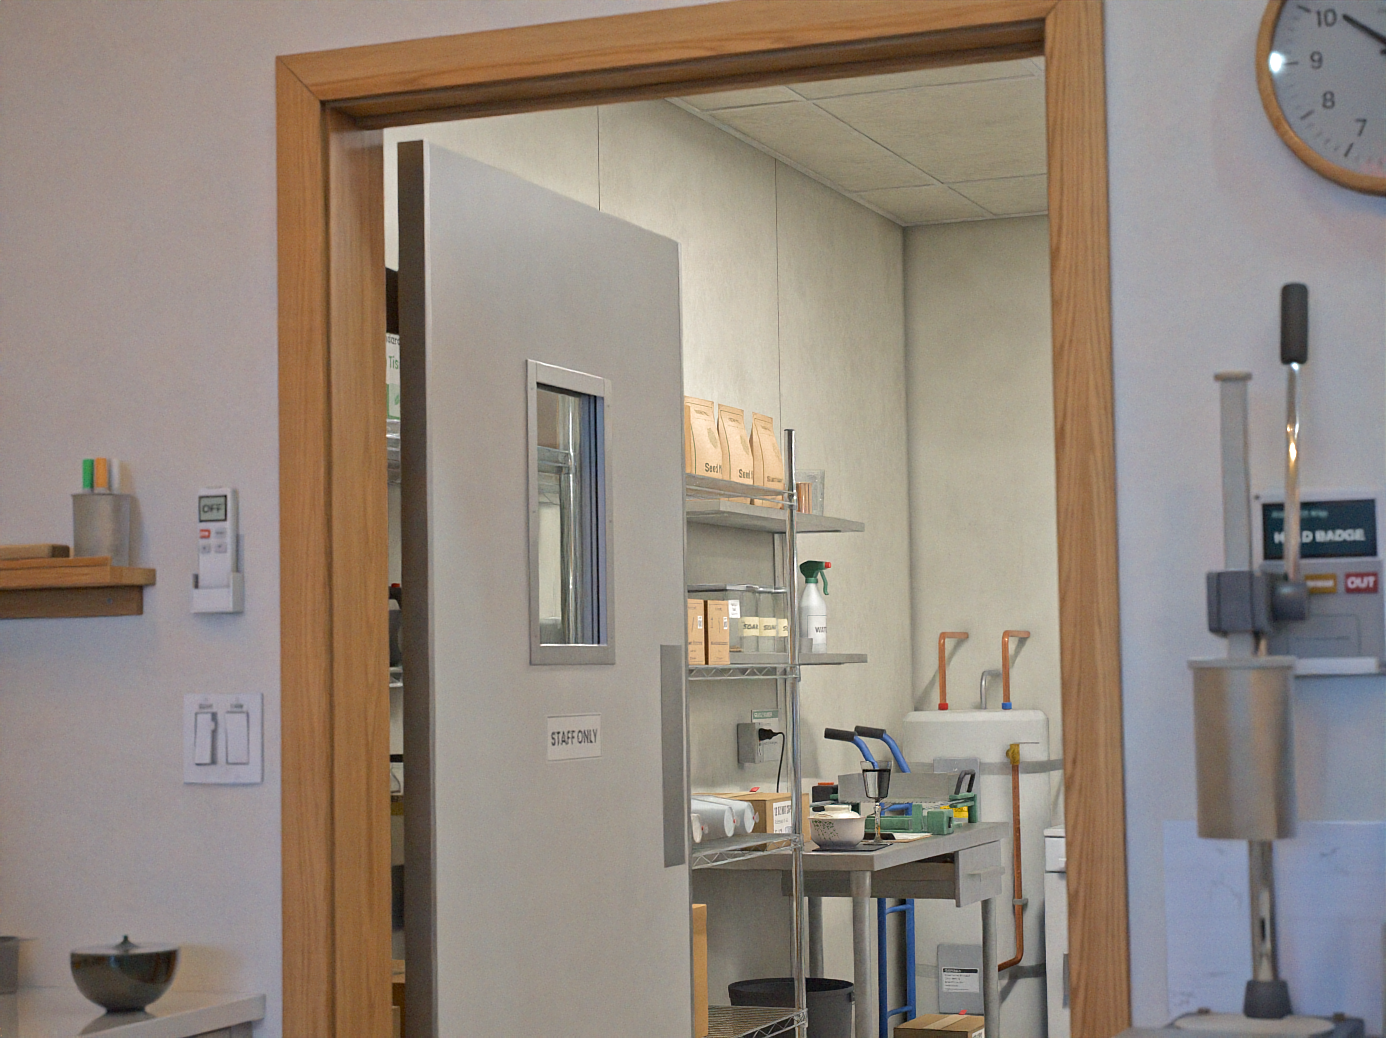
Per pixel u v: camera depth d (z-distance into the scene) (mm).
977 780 7482
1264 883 2659
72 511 3337
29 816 3337
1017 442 8003
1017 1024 7469
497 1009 3511
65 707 3325
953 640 8048
